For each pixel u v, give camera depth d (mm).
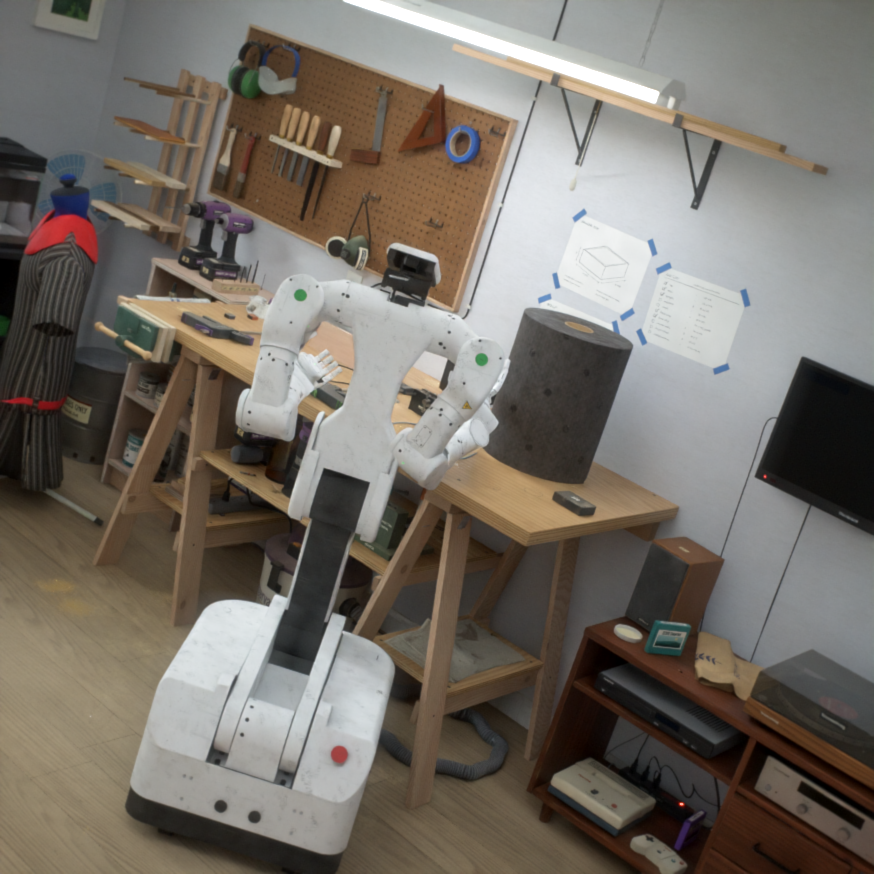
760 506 3671
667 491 3845
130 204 5079
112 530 4259
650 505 3739
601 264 3944
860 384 3399
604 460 3969
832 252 3517
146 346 3947
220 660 3190
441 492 3382
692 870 3515
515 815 3676
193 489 4032
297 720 3046
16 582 4050
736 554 3721
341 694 3214
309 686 3161
